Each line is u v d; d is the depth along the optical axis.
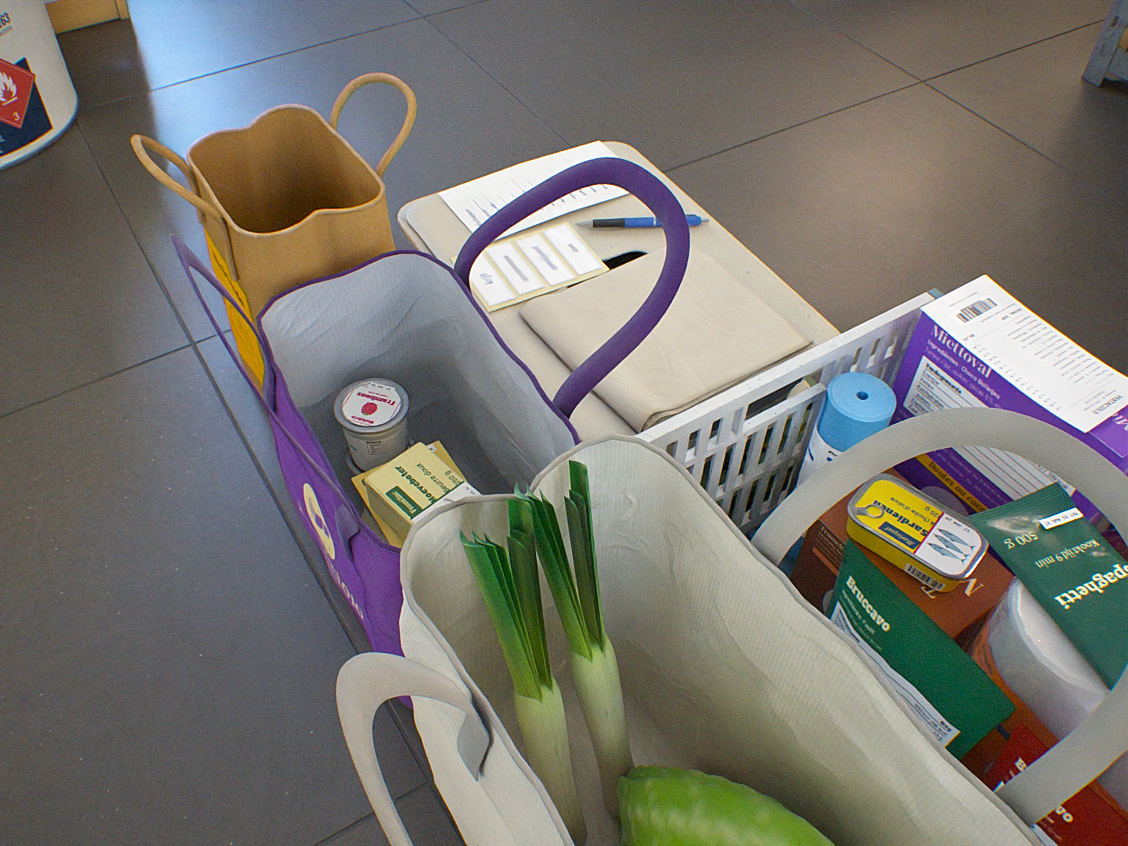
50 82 1.372
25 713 0.818
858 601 0.671
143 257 1.231
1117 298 1.213
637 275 0.960
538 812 0.473
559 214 1.030
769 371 0.779
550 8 1.714
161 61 1.571
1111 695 0.455
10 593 0.897
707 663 0.690
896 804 0.542
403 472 0.812
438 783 0.643
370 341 0.892
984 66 1.611
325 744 0.808
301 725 0.818
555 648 0.805
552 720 0.629
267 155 0.948
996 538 0.663
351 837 0.757
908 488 0.780
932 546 0.743
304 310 0.826
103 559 0.925
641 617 0.760
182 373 1.094
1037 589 0.632
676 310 0.928
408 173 1.362
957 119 1.493
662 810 0.615
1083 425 0.680
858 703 0.533
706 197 1.336
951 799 0.480
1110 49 1.532
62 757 0.793
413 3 1.719
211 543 0.940
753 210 1.319
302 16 1.681
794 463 0.911
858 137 1.449
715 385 0.859
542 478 0.593
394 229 1.276
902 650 0.648
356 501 0.976
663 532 0.663
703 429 0.764
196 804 0.771
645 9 1.718
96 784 0.779
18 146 1.356
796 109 1.499
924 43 1.660
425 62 1.575
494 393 0.852
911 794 0.517
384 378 0.931
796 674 0.579
